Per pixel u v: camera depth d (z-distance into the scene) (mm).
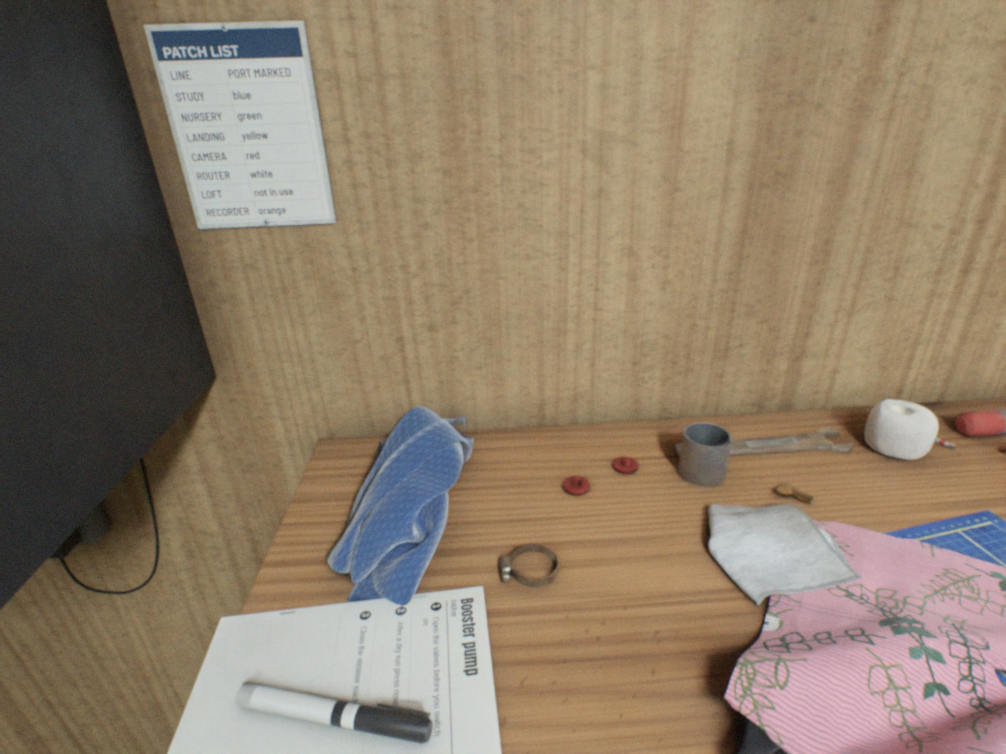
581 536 515
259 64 495
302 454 689
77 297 416
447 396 668
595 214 584
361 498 478
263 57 493
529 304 623
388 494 464
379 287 601
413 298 609
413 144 539
